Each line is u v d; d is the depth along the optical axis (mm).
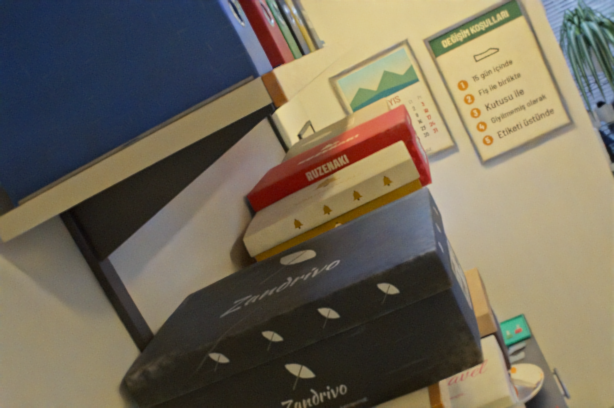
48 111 586
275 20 798
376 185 1071
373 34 2480
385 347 613
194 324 714
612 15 2870
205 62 559
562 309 2678
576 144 2500
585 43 2864
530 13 2395
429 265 579
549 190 2558
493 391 940
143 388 659
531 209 2585
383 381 622
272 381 640
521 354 1945
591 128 2477
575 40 2876
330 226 1098
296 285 667
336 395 634
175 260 942
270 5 800
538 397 1721
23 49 573
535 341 1978
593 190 2538
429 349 607
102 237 727
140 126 580
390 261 598
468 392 970
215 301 759
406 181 1066
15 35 571
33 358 581
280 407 646
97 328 694
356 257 657
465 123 2514
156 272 873
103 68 570
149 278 848
